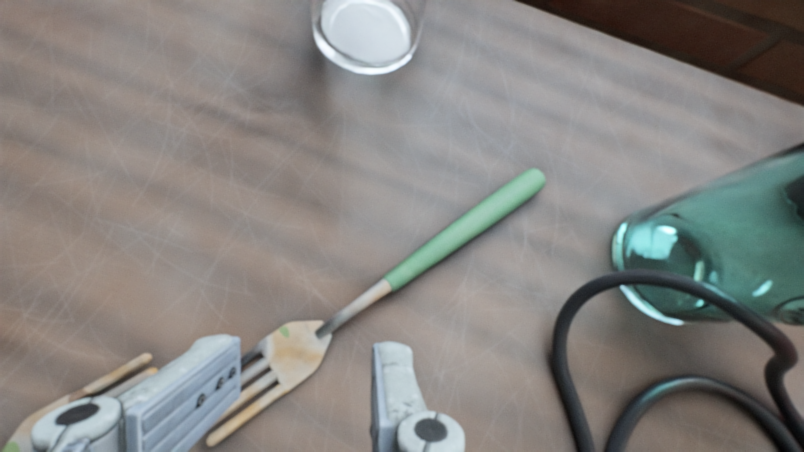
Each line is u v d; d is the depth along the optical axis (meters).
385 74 0.210
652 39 0.441
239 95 0.196
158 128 0.185
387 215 0.186
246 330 0.163
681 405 0.176
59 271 0.161
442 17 0.227
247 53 0.204
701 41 0.426
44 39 0.191
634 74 0.233
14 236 0.163
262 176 0.184
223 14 0.209
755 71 0.439
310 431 0.154
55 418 0.078
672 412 0.175
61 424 0.076
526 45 0.229
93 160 0.176
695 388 0.173
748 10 0.381
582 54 0.232
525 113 0.214
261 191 0.182
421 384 0.165
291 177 0.186
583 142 0.213
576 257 0.192
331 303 0.170
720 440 0.173
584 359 0.177
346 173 0.190
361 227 0.183
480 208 0.180
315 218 0.181
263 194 0.181
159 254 0.168
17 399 0.146
